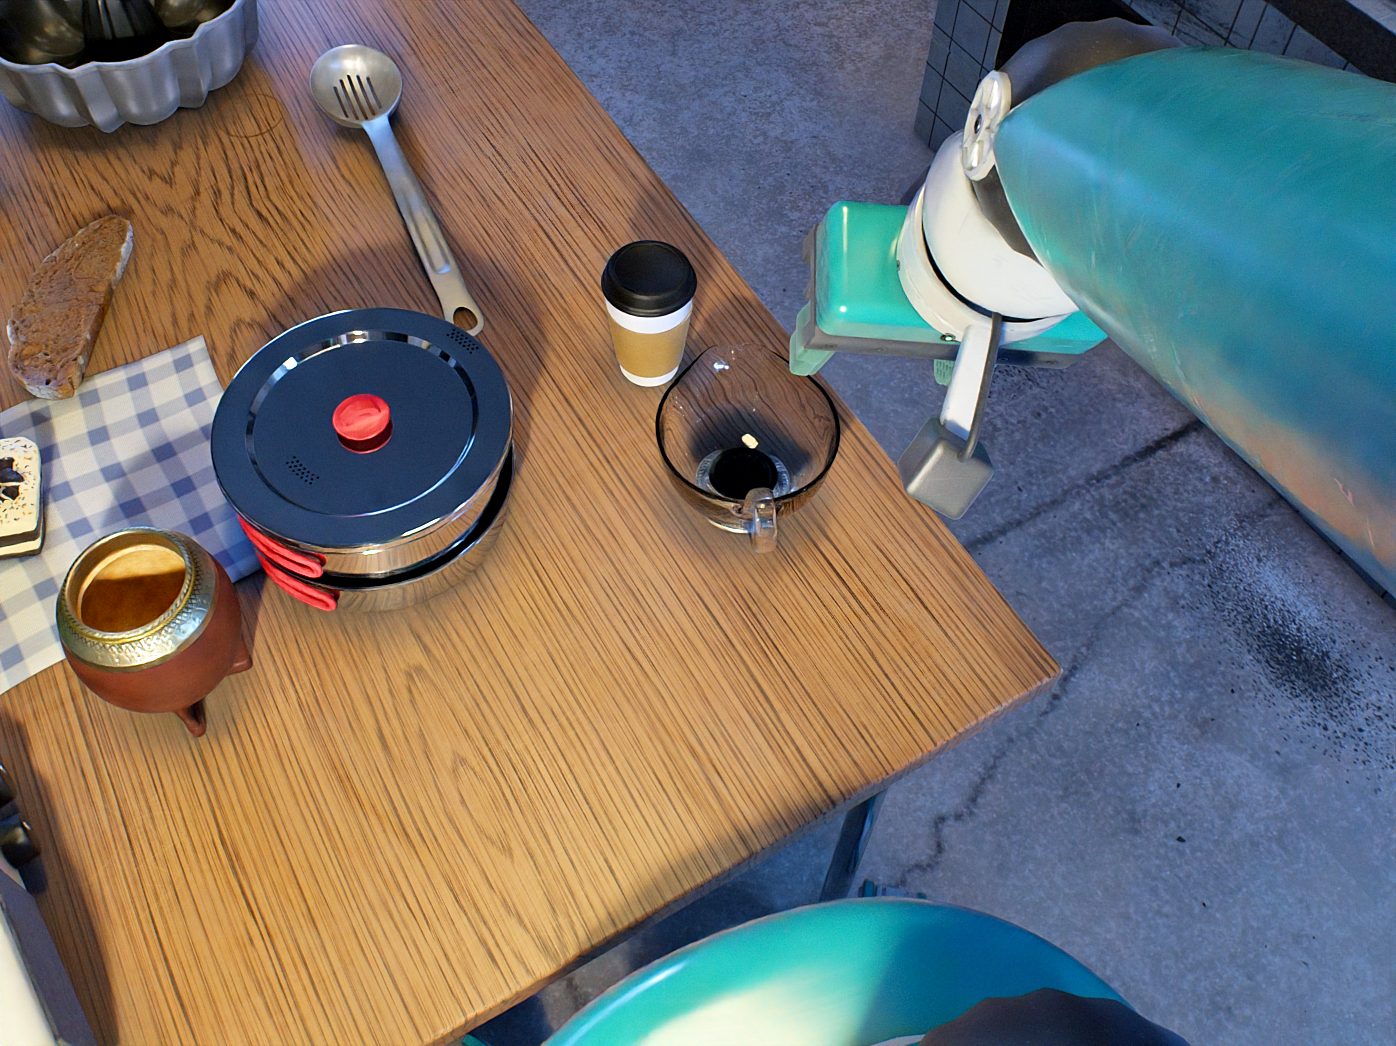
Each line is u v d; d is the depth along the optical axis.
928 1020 0.584
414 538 0.787
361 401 0.828
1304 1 1.436
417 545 0.809
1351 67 1.416
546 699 0.827
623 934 0.744
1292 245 0.217
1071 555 1.712
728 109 2.256
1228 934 1.411
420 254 1.047
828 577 0.887
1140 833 1.481
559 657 0.846
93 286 1.020
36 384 0.953
